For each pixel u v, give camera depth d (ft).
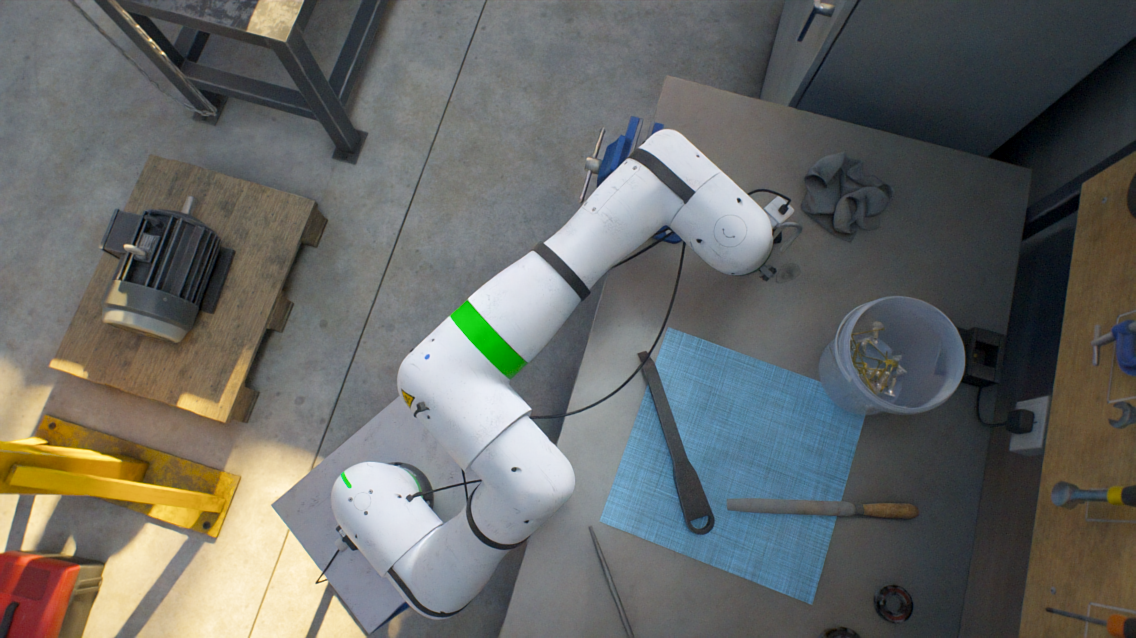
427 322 7.456
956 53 4.454
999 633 4.554
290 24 5.982
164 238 6.460
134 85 8.165
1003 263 4.616
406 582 4.027
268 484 7.090
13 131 8.050
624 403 4.439
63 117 8.082
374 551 4.067
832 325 4.536
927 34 4.377
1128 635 2.606
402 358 7.370
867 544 4.221
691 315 4.565
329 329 7.454
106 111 8.092
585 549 4.238
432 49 8.219
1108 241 3.629
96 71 8.215
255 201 7.312
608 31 8.240
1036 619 3.361
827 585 4.171
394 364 7.356
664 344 4.517
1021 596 4.448
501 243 7.650
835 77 4.996
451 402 3.153
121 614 6.823
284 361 7.381
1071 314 3.756
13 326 7.512
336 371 7.348
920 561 4.195
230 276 7.126
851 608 4.139
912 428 4.377
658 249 4.673
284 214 7.276
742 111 4.898
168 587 6.874
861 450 4.350
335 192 7.817
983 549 4.979
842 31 4.565
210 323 7.014
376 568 4.115
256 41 6.098
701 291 4.601
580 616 4.151
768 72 7.474
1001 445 5.122
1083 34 4.039
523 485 3.099
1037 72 4.406
